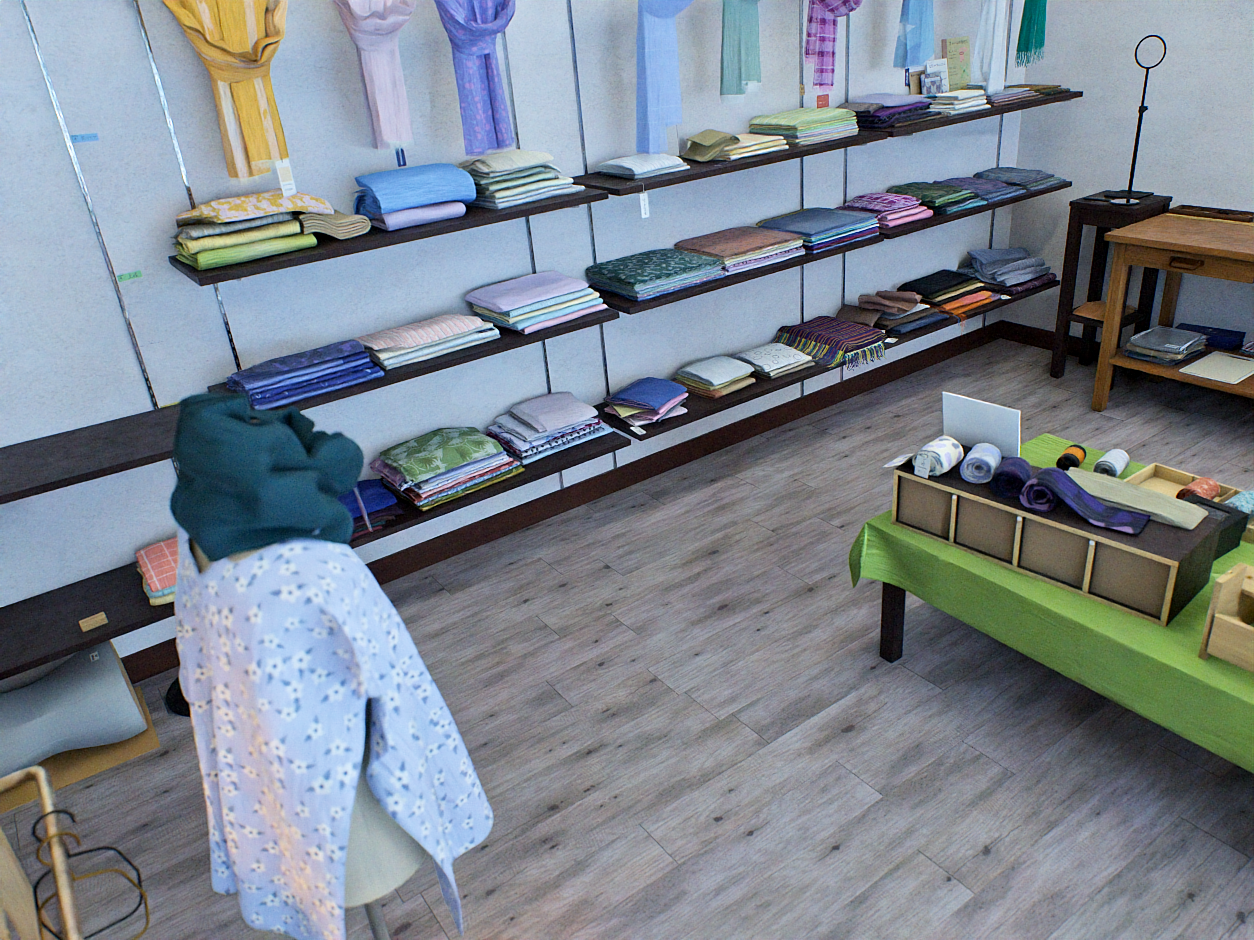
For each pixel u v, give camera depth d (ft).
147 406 8.674
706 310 12.161
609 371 11.582
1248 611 6.385
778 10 11.295
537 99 9.897
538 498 11.552
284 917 4.622
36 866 7.378
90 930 6.796
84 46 7.540
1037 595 7.001
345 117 8.854
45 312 7.973
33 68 7.399
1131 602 6.707
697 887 6.682
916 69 12.931
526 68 9.719
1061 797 7.125
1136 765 7.343
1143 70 12.883
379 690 3.792
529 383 10.973
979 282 13.989
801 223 11.642
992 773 7.395
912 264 14.197
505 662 9.193
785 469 12.369
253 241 7.879
